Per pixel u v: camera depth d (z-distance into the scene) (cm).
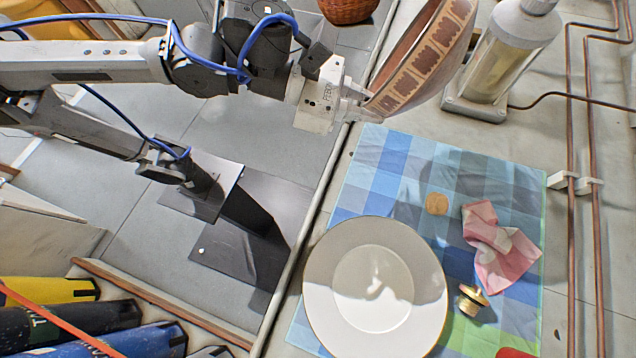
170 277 108.0
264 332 44.9
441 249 50.7
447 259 49.8
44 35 149.3
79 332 61.1
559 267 48.2
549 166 56.8
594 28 67.1
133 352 66.8
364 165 59.1
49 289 80.9
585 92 64.6
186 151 54.3
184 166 54.0
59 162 134.9
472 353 43.4
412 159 59.1
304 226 52.3
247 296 103.5
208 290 105.1
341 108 33.1
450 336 44.6
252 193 120.7
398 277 48.3
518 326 44.6
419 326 44.2
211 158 68.7
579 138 59.3
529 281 47.5
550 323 44.6
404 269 48.8
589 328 44.0
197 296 104.4
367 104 35.3
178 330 88.0
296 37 26.7
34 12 139.0
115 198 124.5
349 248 50.6
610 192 53.7
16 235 85.6
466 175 56.8
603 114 61.7
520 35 44.0
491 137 60.6
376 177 57.7
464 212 52.0
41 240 93.2
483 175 56.6
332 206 55.5
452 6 26.5
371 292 47.5
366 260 49.8
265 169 126.9
